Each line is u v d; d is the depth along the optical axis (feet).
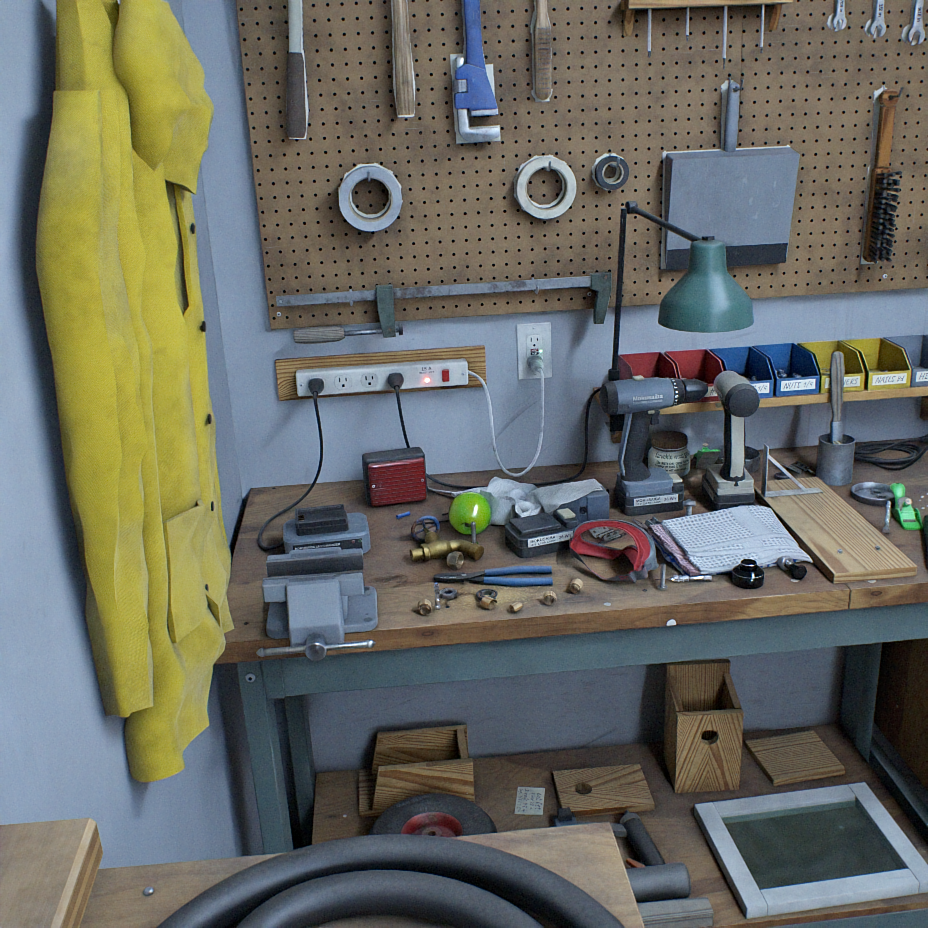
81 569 3.398
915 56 6.469
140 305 3.250
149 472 3.378
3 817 2.580
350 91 6.264
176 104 3.240
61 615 3.159
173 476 3.588
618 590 5.527
